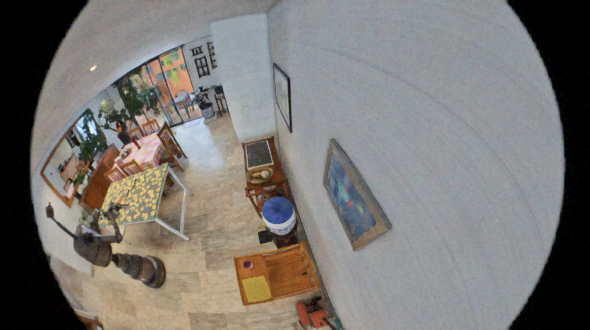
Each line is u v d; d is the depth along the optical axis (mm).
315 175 900
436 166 193
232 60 1317
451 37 90
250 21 1061
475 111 105
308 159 969
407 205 273
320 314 920
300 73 714
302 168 1196
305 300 1388
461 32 70
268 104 1849
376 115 314
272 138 2079
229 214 2155
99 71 380
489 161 98
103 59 272
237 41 1182
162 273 1324
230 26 1037
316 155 801
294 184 1810
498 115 72
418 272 234
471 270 106
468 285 100
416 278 237
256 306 1317
